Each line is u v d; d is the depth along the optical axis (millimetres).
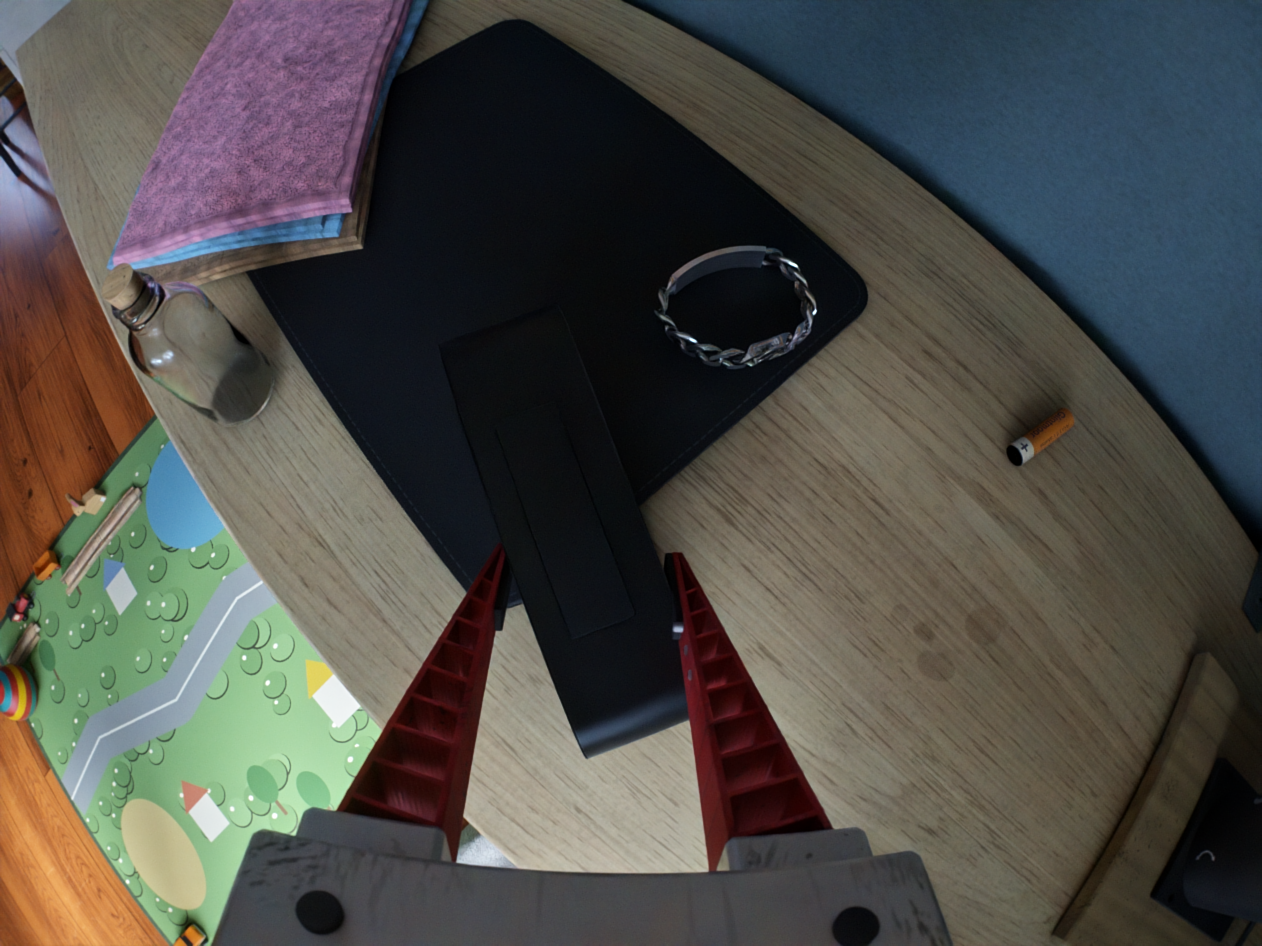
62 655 936
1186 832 193
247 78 302
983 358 276
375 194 294
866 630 242
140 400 1096
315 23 316
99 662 939
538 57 324
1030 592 245
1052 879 207
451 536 247
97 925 772
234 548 1011
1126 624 240
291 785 900
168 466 1052
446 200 292
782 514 255
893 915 65
